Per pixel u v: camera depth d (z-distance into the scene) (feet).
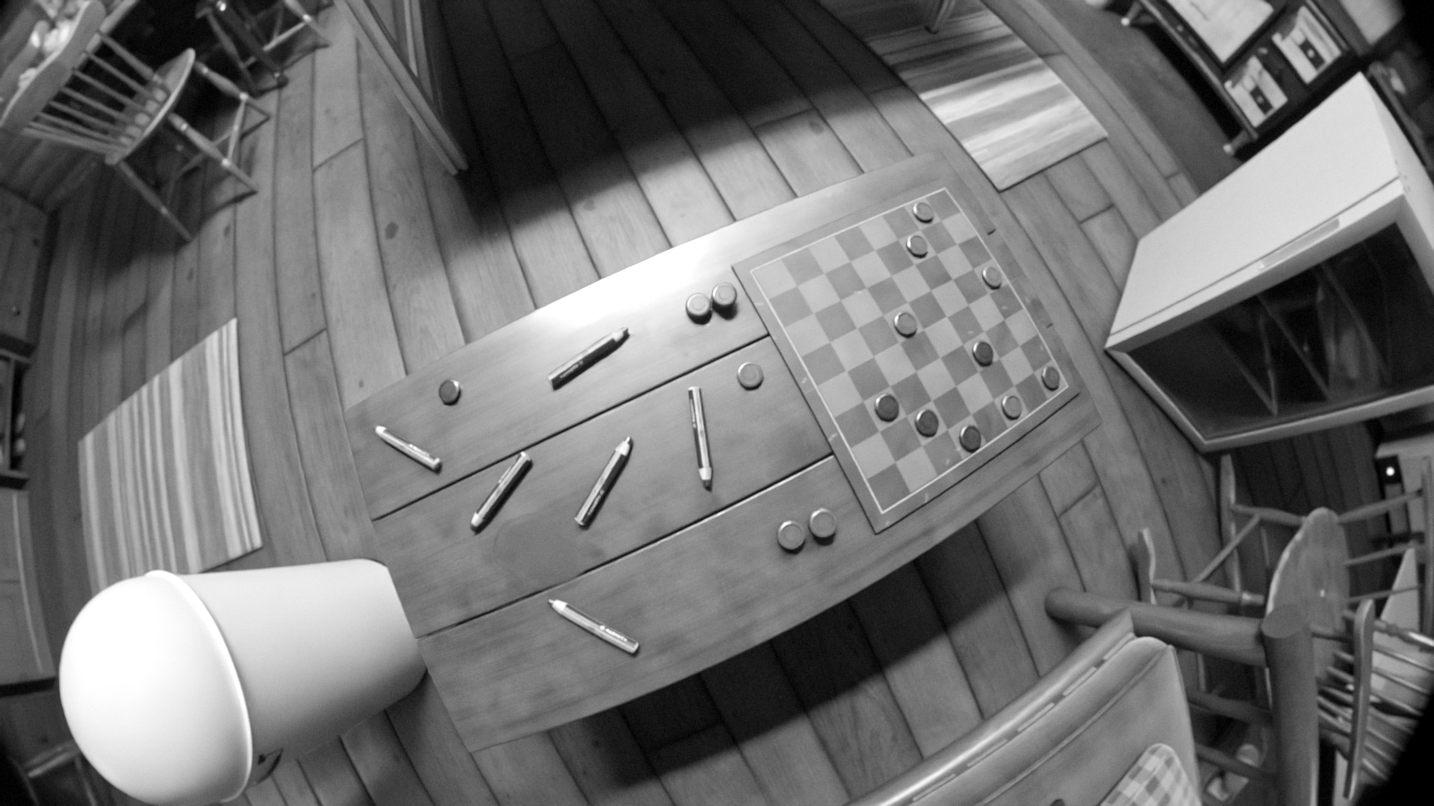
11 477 2.757
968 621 3.013
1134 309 3.250
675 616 1.671
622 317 1.937
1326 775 2.047
